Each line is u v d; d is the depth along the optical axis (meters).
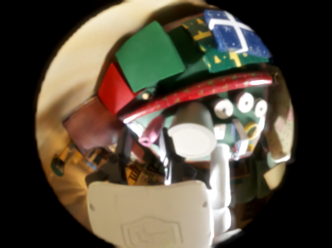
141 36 0.092
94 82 0.280
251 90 0.135
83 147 0.303
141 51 0.120
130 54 0.129
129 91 0.222
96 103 0.418
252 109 0.167
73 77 0.110
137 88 0.190
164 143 0.085
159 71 0.145
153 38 0.094
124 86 0.215
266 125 0.219
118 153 0.065
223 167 0.241
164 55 0.118
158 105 0.270
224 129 0.276
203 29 0.066
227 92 0.190
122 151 0.069
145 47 0.112
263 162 0.311
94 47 0.083
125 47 0.115
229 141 0.300
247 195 0.253
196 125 0.160
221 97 0.210
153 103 0.276
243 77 0.108
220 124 0.271
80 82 0.173
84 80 0.189
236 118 0.219
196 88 0.191
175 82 0.241
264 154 0.315
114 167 0.056
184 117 0.190
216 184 0.202
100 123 0.440
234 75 0.124
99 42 0.079
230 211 0.767
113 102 0.282
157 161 2.585
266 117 0.217
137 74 0.163
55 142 0.189
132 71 0.160
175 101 0.240
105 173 0.053
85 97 0.326
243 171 0.475
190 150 0.223
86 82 0.215
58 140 0.241
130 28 0.094
